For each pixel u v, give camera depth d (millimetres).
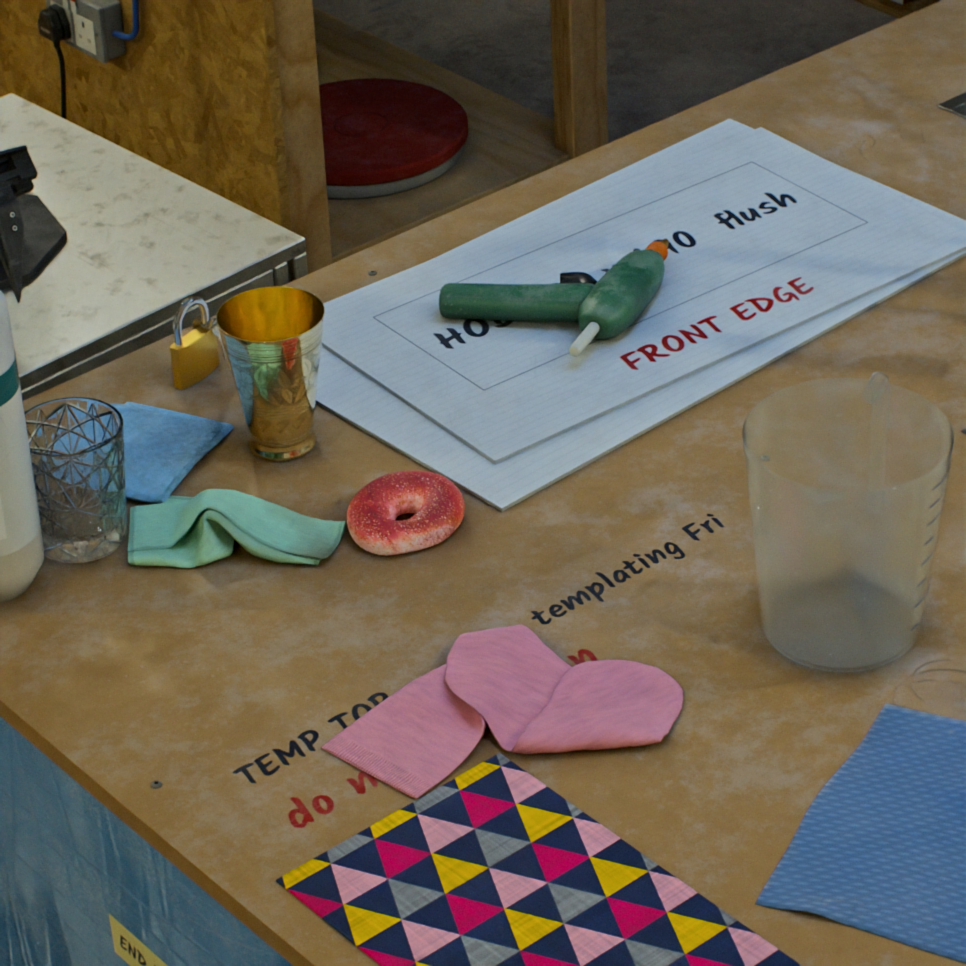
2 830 2245
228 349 2278
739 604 2143
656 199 2664
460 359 2439
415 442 2341
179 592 2187
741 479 2283
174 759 2018
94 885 2136
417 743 2018
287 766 2007
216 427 2367
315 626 2143
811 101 2842
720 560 2192
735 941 1835
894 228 2600
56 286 2634
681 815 1944
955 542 2197
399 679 2085
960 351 2432
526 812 1952
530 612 2147
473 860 1913
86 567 2220
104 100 4126
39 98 4283
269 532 2230
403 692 2063
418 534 2209
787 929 1844
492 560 2205
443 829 1941
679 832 1930
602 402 2372
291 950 1854
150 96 4015
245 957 1967
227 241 2690
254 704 2067
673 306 2498
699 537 2218
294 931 1863
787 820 1934
